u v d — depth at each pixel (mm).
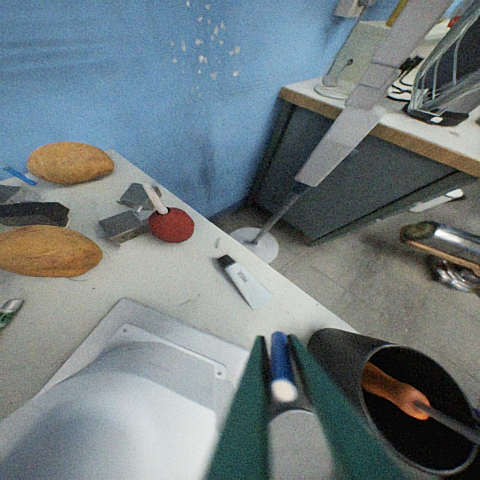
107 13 229
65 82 255
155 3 247
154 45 283
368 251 1191
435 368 134
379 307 990
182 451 95
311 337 201
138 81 308
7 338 180
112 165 300
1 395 158
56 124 287
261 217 1276
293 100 543
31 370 169
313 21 427
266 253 1083
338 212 809
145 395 106
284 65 482
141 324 185
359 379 122
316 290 1013
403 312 986
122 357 133
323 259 1128
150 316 190
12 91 232
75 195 288
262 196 1117
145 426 97
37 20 203
